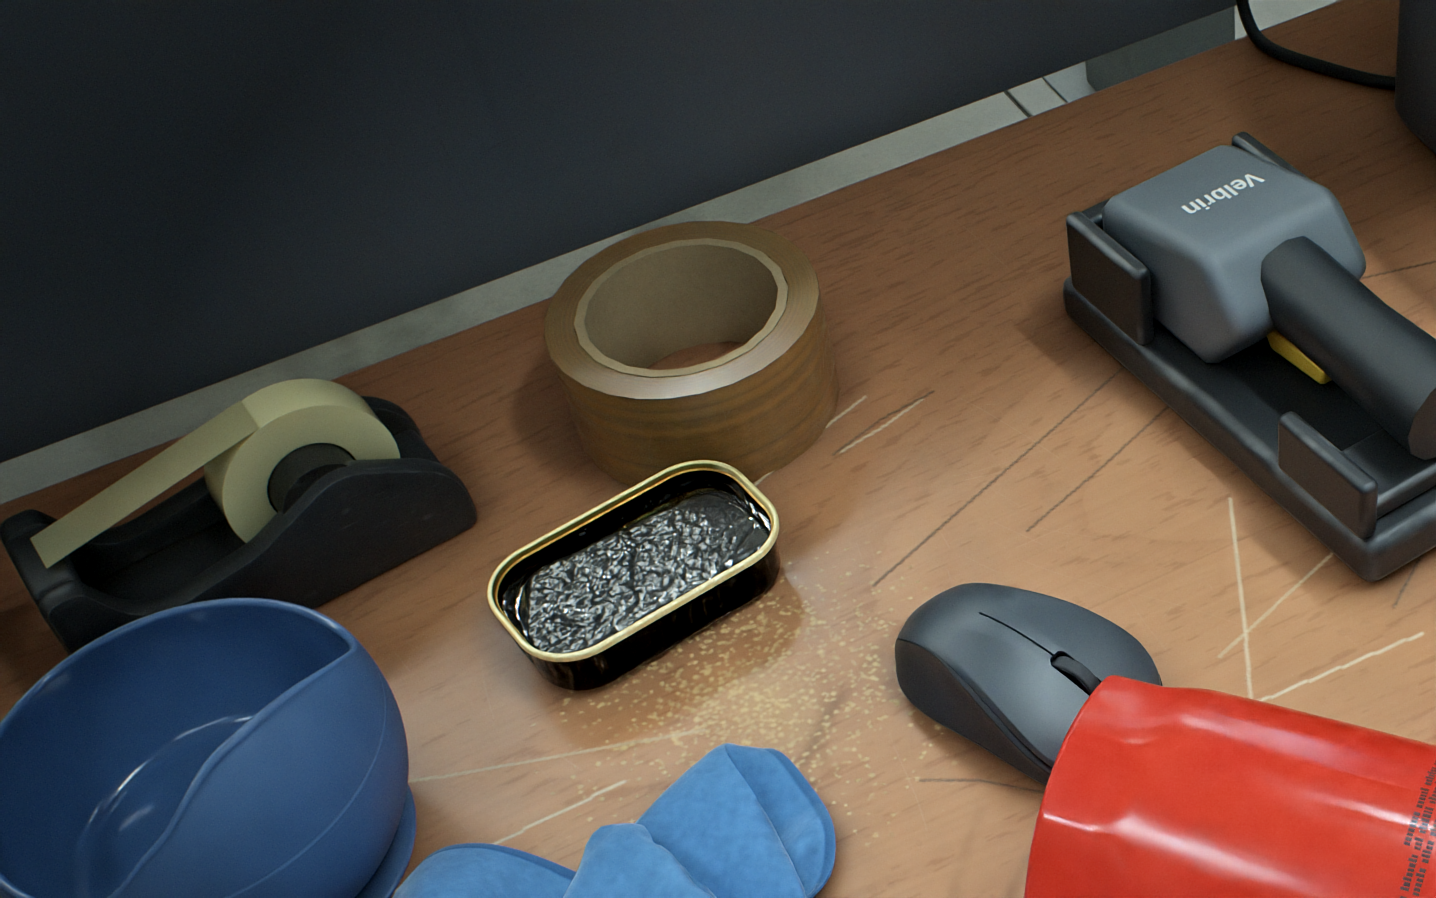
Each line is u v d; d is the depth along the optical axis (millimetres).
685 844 655
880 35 891
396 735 646
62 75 732
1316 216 750
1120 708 579
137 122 757
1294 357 763
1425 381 692
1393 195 876
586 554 738
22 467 2165
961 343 831
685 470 759
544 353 845
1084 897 563
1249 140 808
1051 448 786
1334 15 971
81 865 665
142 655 680
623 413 754
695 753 698
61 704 666
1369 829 540
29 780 658
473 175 838
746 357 757
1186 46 2362
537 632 714
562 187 862
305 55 771
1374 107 919
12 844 643
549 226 872
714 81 865
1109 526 756
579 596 724
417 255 850
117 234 781
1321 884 538
